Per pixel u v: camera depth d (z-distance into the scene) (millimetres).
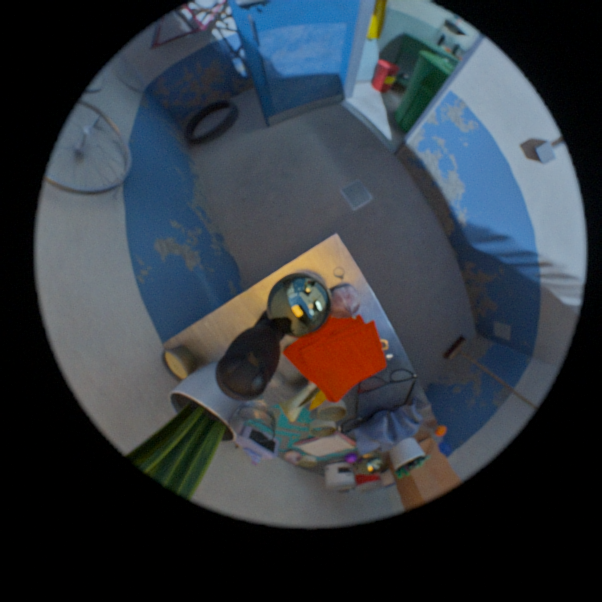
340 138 1209
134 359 165
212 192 1183
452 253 1137
